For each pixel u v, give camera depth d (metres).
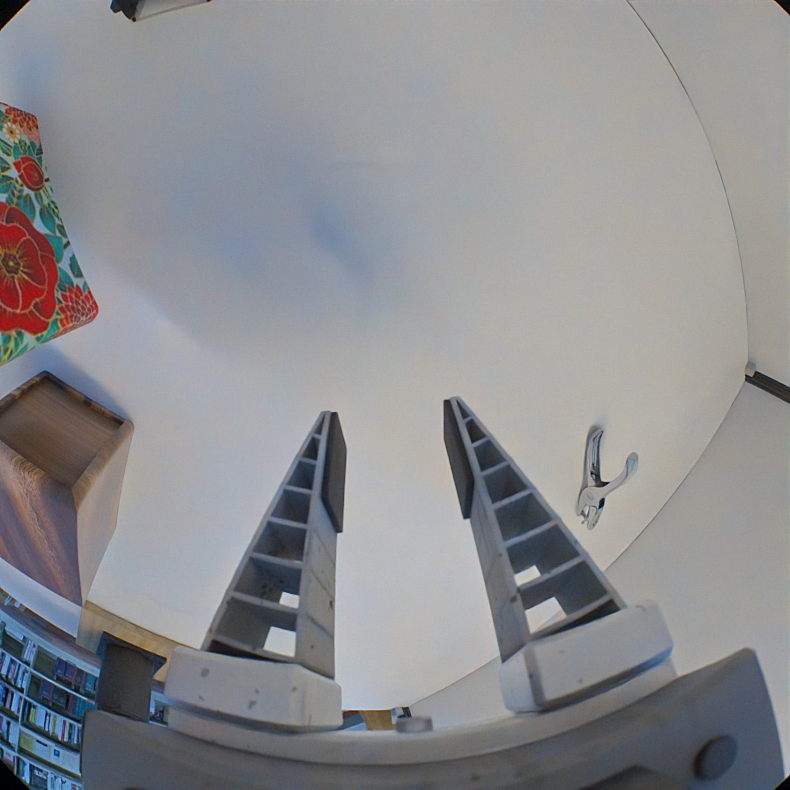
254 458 0.186
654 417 0.299
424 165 0.148
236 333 0.156
